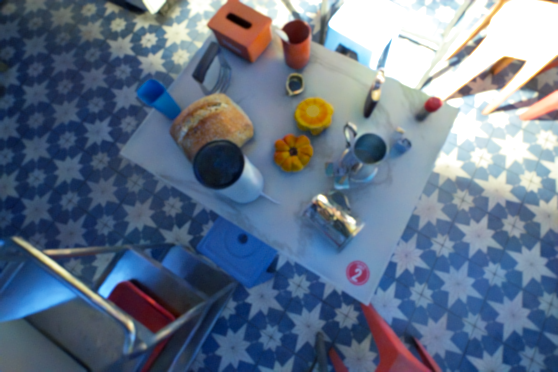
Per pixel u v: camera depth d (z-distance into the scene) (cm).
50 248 134.0
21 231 137.0
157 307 79.4
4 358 43.3
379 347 86.3
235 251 85.8
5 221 138.6
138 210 136.8
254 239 86.5
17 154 148.1
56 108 154.4
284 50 62.6
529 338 114.5
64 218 137.6
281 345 118.3
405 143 56.8
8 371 41.8
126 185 140.5
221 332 120.7
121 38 164.8
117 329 51.8
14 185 143.5
